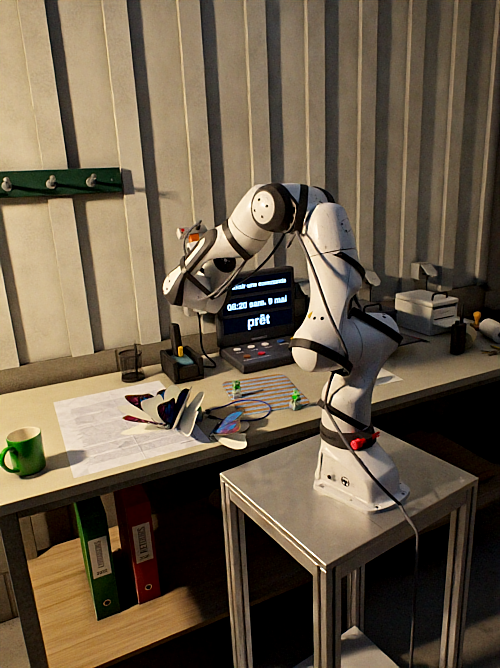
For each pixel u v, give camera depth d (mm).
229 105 1898
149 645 1506
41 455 1266
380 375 1762
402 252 2397
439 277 2551
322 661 1027
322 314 1070
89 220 1782
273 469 1264
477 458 2379
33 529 1939
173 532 1977
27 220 1699
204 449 1341
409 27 2137
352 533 1028
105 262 1840
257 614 1959
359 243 2274
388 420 2615
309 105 2013
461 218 2530
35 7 1550
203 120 1848
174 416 1457
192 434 1418
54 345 1832
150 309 1931
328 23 1989
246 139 1958
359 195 2216
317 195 1163
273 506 1123
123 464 1283
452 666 1328
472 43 2307
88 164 1738
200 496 2230
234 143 1941
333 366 1072
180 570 1783
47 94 1618
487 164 2490
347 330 1070
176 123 1831
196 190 1898
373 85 2115
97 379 1847
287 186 1121
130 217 1819
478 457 2387
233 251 1288
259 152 1970
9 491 1193
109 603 1594
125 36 1674
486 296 2681
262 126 1950
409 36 2145
